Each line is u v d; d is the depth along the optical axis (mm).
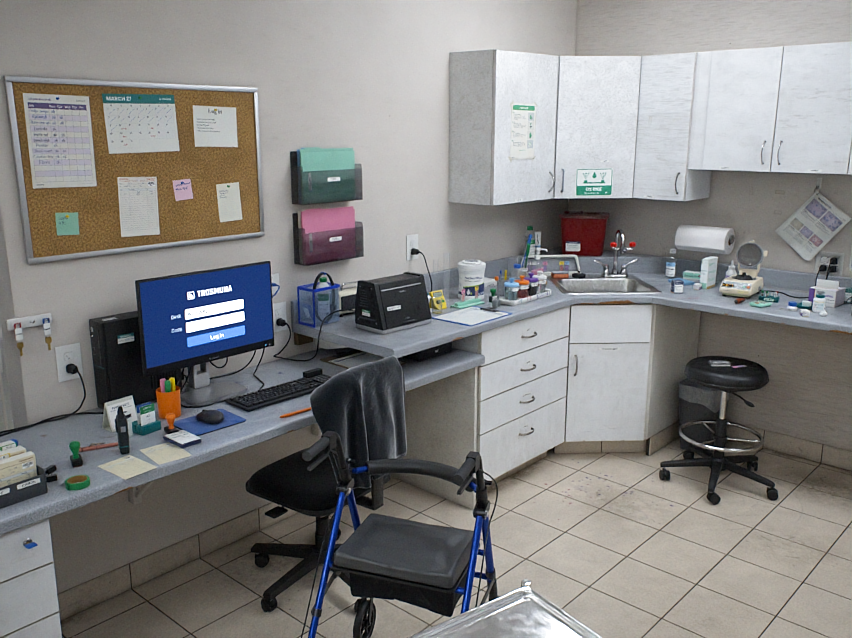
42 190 2617
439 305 3755
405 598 2423
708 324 4545
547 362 3982
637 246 4756
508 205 4553
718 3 4209
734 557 3337
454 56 3965
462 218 4263
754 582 3154
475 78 3902
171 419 2614
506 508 3743
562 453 4369
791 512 3722
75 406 2827
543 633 1628
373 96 3648
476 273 3914
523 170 4108
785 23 4011
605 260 4627
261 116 3214
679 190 4184
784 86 3759
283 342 3480
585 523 3606
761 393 4411
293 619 2910
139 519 3089
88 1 2647
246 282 3022
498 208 4487
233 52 3075
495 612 1696
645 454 4360
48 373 2737
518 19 4353
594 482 4017
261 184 3244
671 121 4150
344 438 2697
